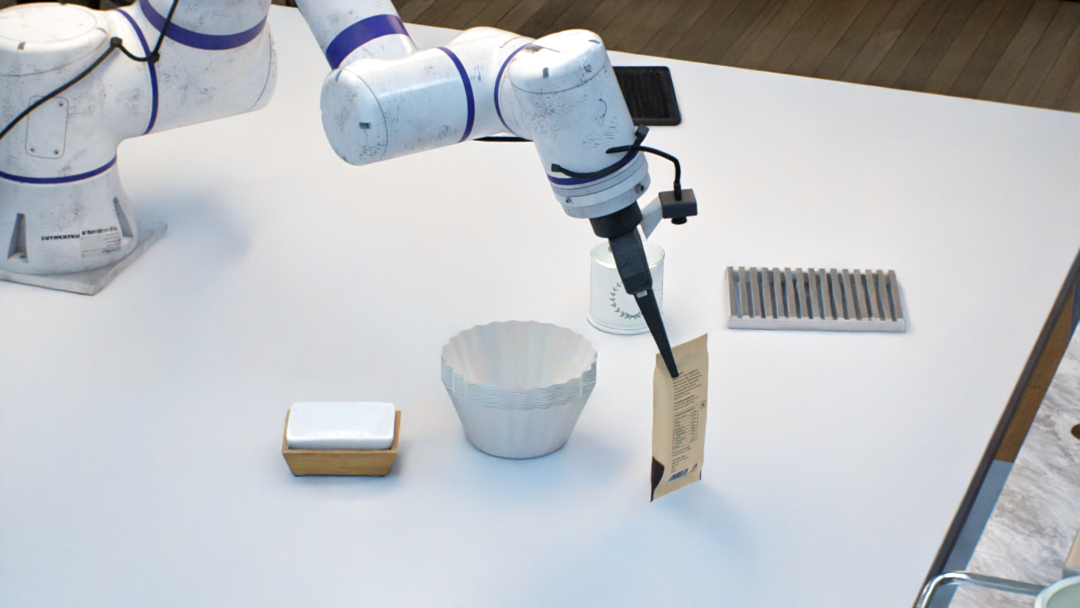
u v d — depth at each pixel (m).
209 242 3.915
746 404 3.537
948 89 6.566
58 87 3.713
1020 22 6.934
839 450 3.441
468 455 3.418
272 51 3.860
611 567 3.205
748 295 3.797
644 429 3.479
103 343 3.655
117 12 3.811
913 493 3.355
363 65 3.131
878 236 3.959
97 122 3.761
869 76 6.627
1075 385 3.299
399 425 3.401
